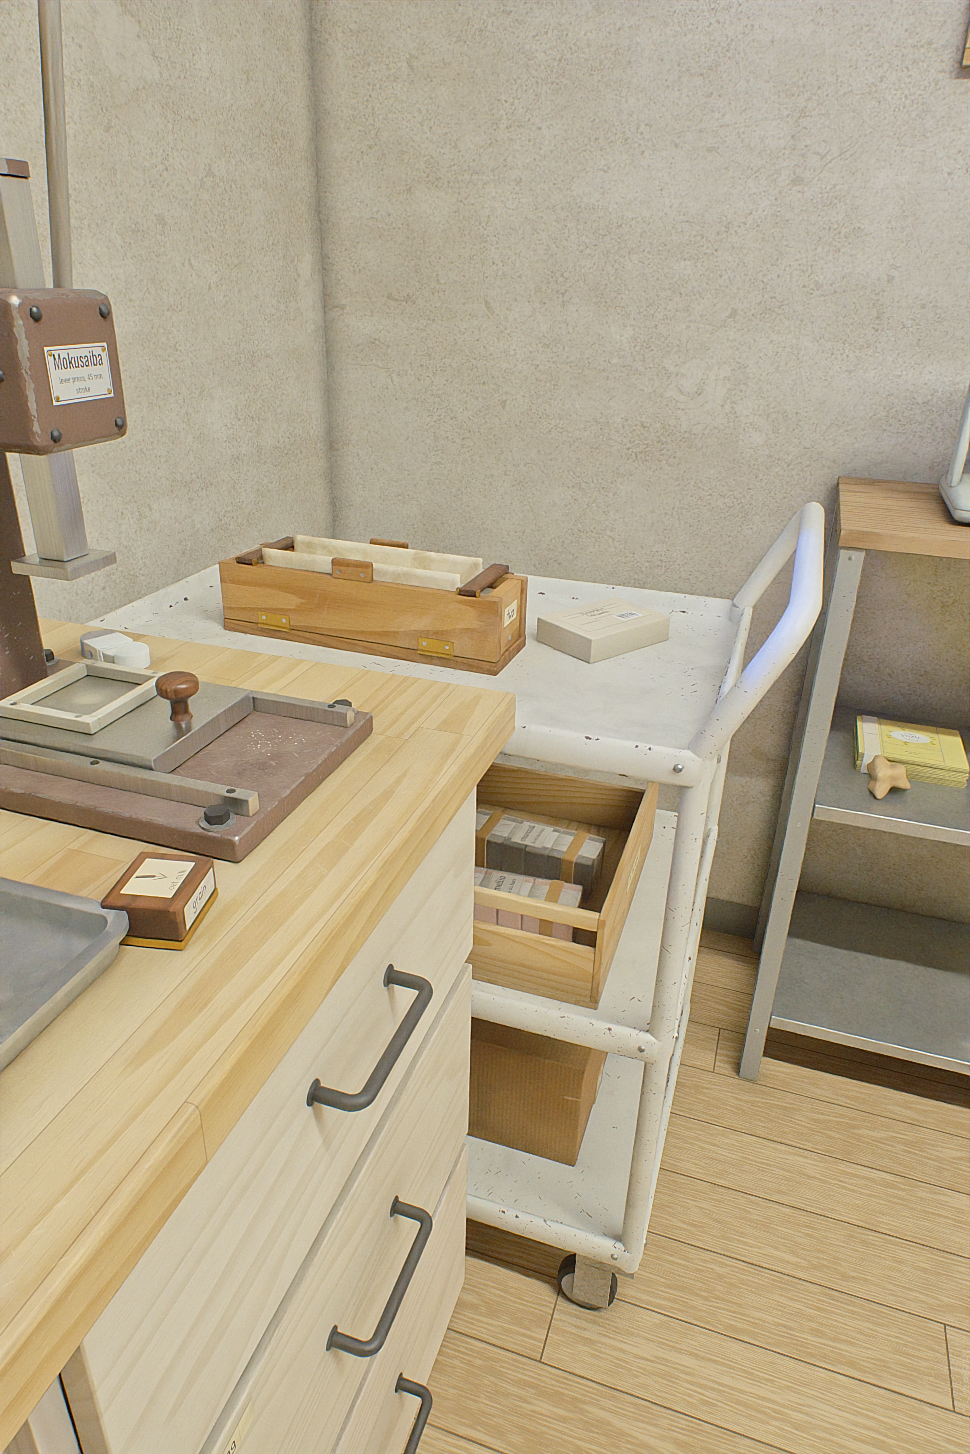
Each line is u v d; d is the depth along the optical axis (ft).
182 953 1.493
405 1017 2.005
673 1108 4.748
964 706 4.992
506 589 3.239
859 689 5.134
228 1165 1.541
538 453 5.172
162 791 1.801
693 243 4.518
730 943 5.946
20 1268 1.019
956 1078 4.981
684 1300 3.856
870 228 4.268
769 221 4.382
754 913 5.904
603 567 5.317
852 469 4.698
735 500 4.939
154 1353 1.410
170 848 1.760
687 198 4.450
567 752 2.698
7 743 1.915
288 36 4.499
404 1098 2.418
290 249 4.811
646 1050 3.055
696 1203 4.263
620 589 3.951
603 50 4.318
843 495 4.250
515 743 2.741
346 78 4.712
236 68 4.167
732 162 4.334
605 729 2.877
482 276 4.889
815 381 4.592
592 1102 4.115
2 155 3.091
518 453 5.207
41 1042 1.314
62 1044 1.312
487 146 4.633
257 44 4.282
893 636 4.963
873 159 4.161
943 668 4.948
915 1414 3.490
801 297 4.465
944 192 4.128
